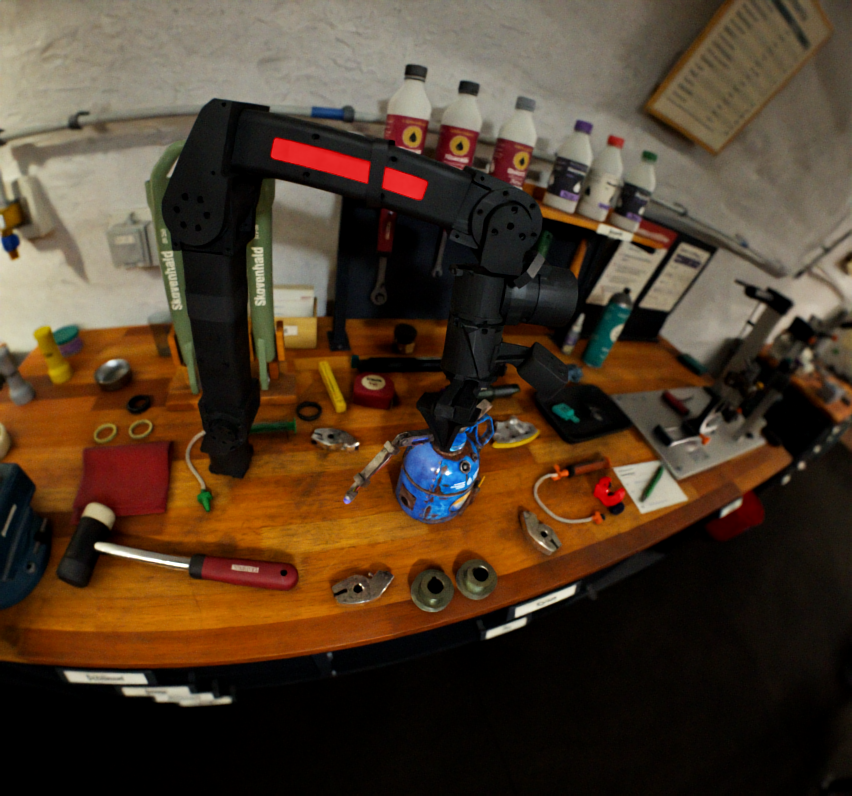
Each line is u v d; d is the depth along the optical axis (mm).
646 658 1029
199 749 639
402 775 702
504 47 468
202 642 300
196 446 495
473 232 269
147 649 275
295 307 733
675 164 720
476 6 394
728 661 997
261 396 577
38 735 477
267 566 362
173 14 301
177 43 343
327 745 738
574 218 540
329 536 435
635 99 561
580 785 689
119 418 497
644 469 629
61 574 269
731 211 883
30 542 290
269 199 412
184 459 473
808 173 703
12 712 483
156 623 299
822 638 1025
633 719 851
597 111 597
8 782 332
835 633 1035
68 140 394
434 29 431
